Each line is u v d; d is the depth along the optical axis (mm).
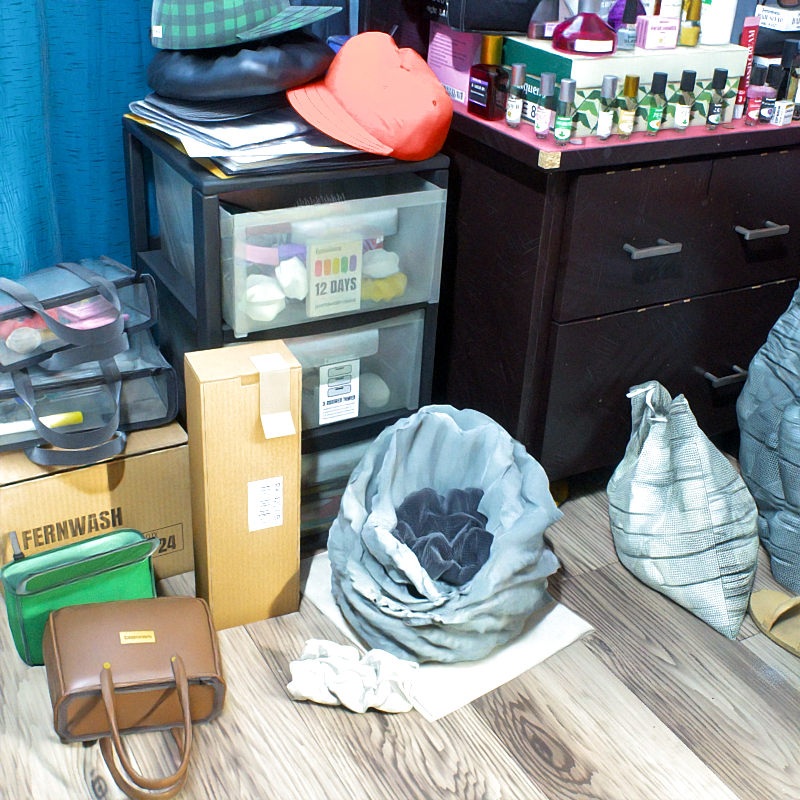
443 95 1382
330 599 1516
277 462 1361
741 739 1326
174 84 1327
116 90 1499
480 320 1630
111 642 1257
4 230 1444
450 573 1399
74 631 1269
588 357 1577
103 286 1399
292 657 1413
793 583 1587
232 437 1315
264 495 1376
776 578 1607
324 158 1358
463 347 1689
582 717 1345
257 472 1355
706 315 1667
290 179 1322
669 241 1552
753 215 1617
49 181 1518
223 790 1214
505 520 1406
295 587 1471
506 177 1496
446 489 1496
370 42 1339
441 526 1448
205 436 1298
